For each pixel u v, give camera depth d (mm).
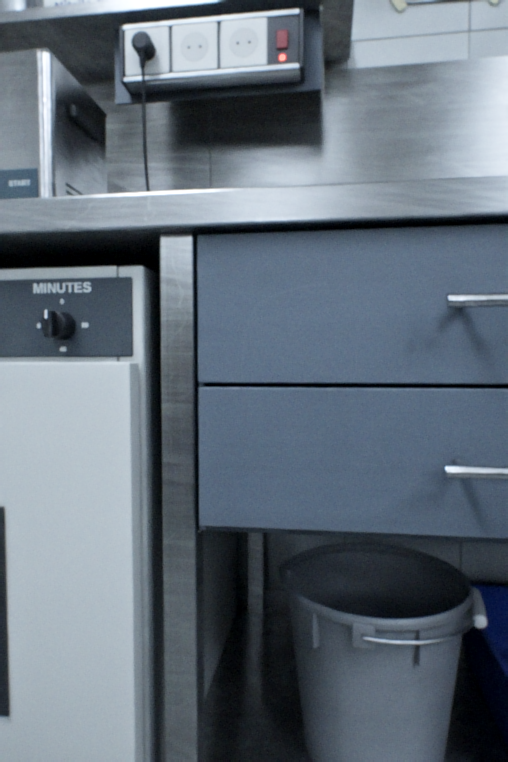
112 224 508
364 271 489
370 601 841
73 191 819
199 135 1151
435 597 778
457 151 1078
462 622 659
